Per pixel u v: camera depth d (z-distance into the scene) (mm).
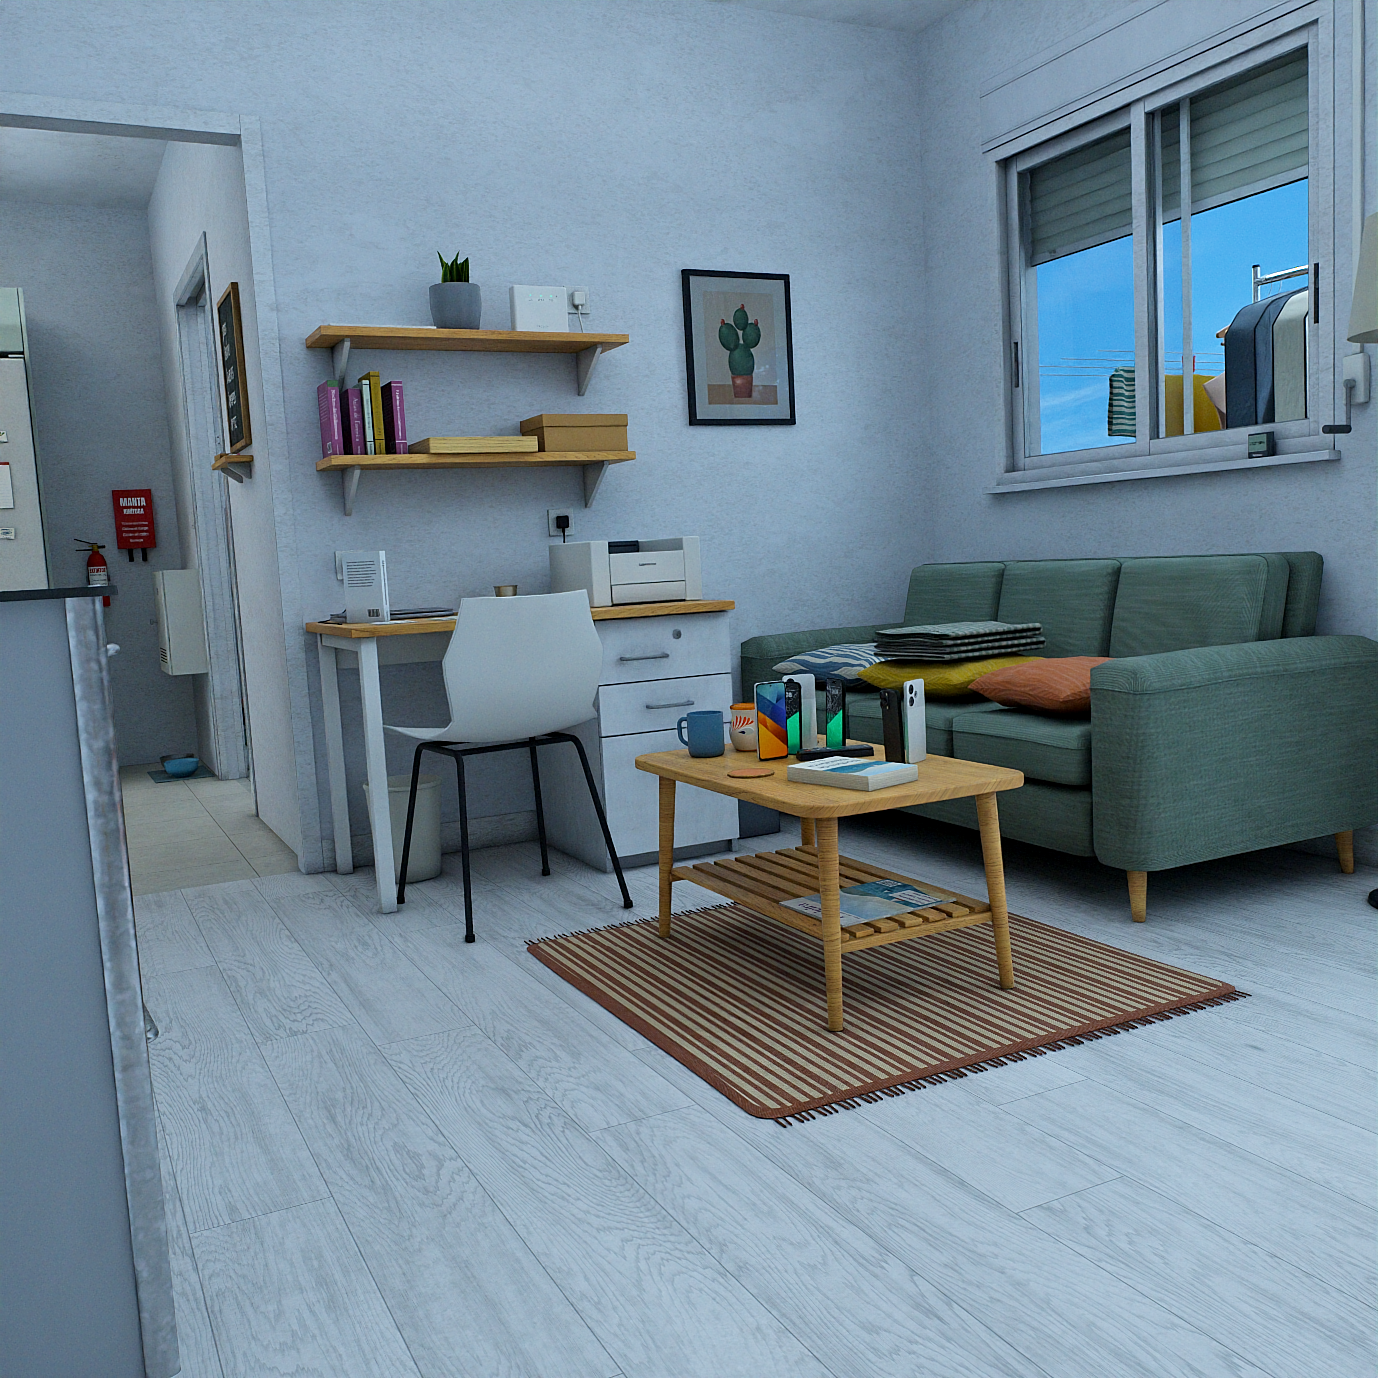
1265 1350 1396
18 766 1207
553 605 3139
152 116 3528
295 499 3777
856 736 3786
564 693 3211
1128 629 3540
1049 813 3110
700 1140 1969
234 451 4372
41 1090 1234
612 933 3056
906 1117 2010
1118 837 2894
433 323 3919
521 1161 1932
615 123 4132
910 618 4423
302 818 3841
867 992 2558
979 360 4480
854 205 4547
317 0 3705
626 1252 1663
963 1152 1885
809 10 4361
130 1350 1289
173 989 2838
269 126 3672
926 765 2636
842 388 4579
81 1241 1260
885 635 3707
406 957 2980
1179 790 2889
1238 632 3227
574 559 3827
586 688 3256
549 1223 1746
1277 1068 2116
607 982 2703
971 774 2508
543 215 4048
